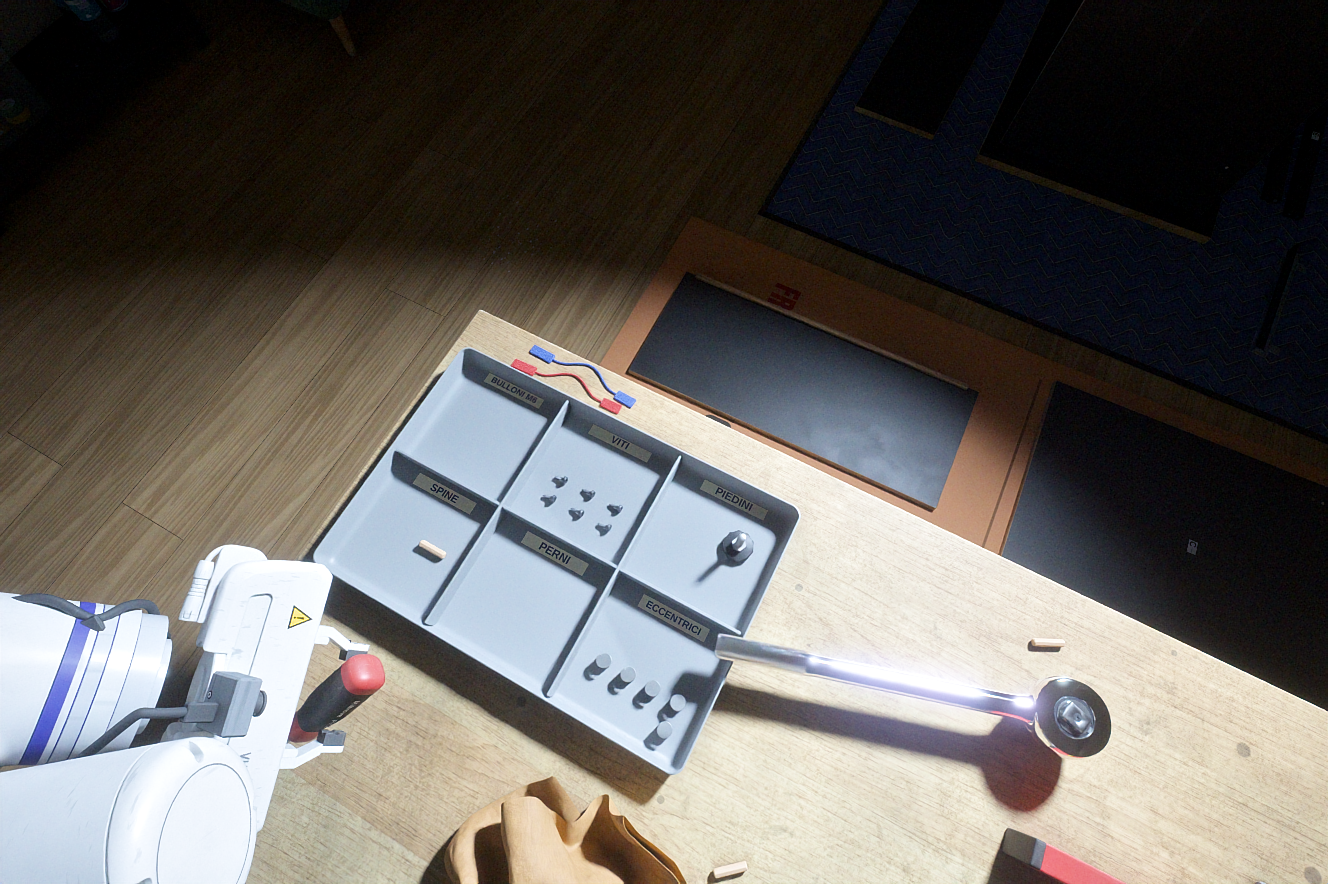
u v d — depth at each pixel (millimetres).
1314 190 1762
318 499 1496
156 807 299
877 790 599
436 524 694
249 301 1694
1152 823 586
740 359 1581
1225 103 1469
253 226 1782
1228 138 1524
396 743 620
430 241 1754
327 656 650
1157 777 599
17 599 407
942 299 1662
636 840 580
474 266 1723
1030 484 1455
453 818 596
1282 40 1329
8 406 1595
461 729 623
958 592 662
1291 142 1797
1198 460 1469
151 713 391
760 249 1719
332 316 1674
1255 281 1661
